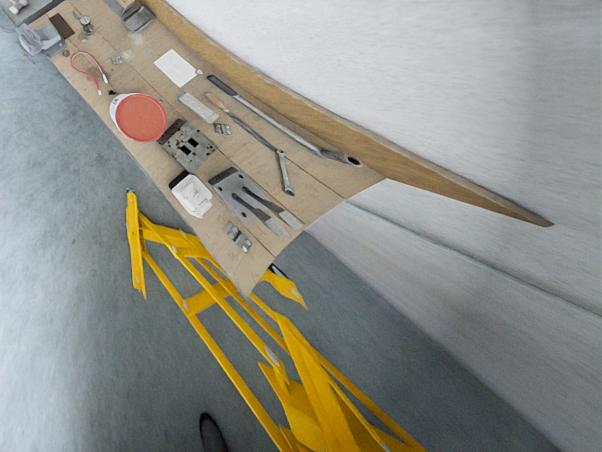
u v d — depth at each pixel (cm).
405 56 38.0
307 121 55.6
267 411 116.2
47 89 145.1
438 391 119.7
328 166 56.8
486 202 49.1
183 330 118.5
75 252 122.9
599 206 43.5
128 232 119.0
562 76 34.3
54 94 144.1
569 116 36.8
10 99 143.7
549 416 104.1
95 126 137.9
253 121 58.9
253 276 52.1
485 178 47.6
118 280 120.8
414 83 40.3
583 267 52.5
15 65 150.2
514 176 45.2
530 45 33.3
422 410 118.6
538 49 33.3
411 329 122.3
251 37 48.2
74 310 119.4
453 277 75.9
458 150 45.7
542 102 36.6
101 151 133.8
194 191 50.8
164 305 119.6
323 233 111.7
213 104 59.9
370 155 53.6
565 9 30.8
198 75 62.2
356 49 39.9
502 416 119.7
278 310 120.8
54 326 118.8
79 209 126.6
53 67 149.4
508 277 61.5
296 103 52.9
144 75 62.4
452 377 120.6
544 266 56.5
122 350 117.4
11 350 118.3
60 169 131.6
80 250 123.0
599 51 32.2
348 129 50.9
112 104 56.2
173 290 103.8
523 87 36.1
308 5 38.5
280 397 79.6
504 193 48.2
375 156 53.1
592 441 98.3
